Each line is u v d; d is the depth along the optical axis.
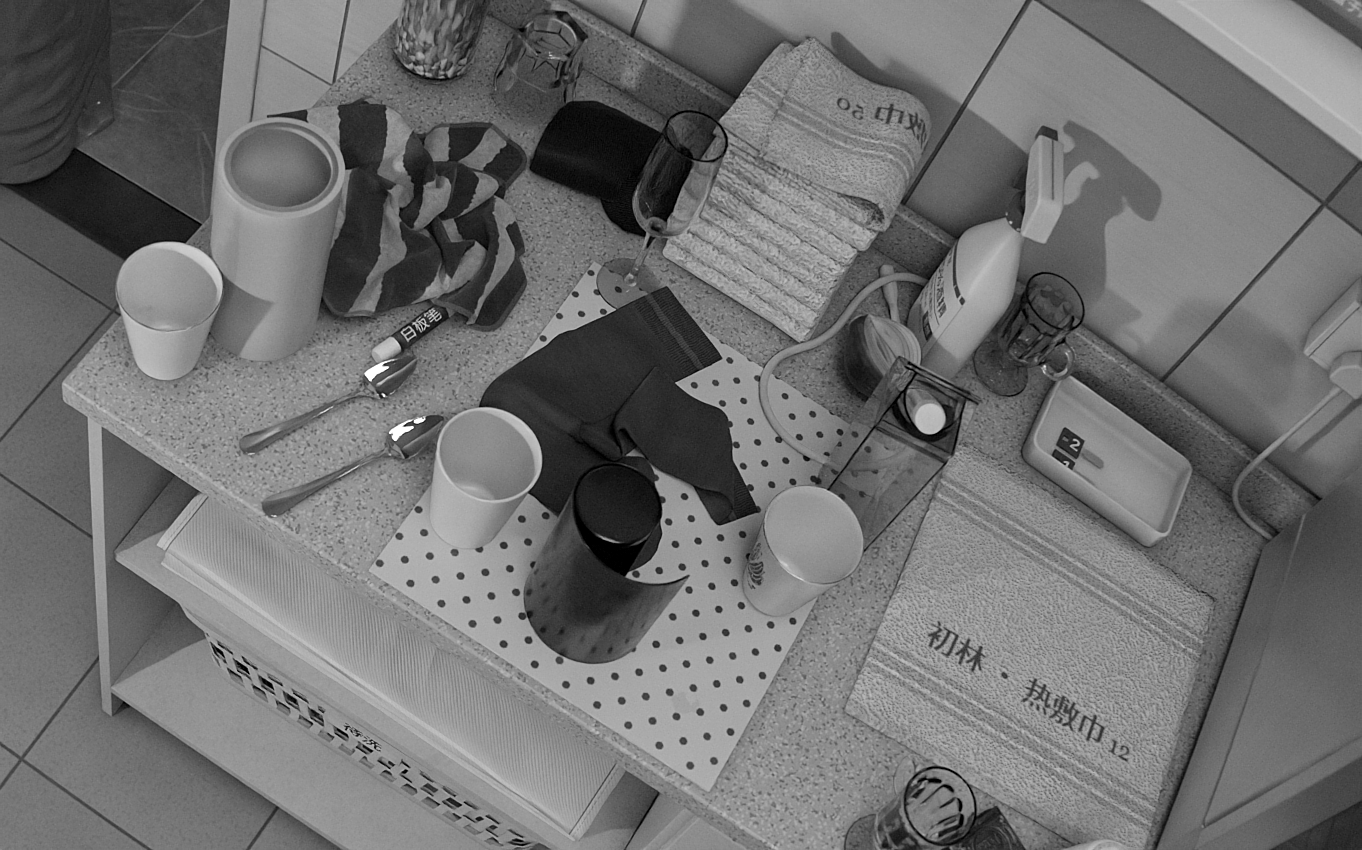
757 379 1.459
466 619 1.323
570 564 1.213
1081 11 1.222
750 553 1.341
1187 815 1.295
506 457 1.319
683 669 1.335
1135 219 1.353
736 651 1.348
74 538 2.224
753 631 1.358
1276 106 1.171
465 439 1.310
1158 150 1.281
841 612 1.382
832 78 1.375
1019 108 1.339
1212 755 1.315
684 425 1.419
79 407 1.372
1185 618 1.433
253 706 2.058
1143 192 1.325
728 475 1.396
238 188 1.217
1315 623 1.242
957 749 1.342
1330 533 1.310
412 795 2.009
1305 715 1.166
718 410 1.429
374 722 1.685
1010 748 1.351
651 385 1.418
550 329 1.445
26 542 2.210
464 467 1.345
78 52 2.332
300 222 1.222
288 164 1.287
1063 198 1.273
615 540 1.182
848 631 1.376
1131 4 1.187
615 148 1.523
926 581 1.402
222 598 1.684
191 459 1.346
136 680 2.047
